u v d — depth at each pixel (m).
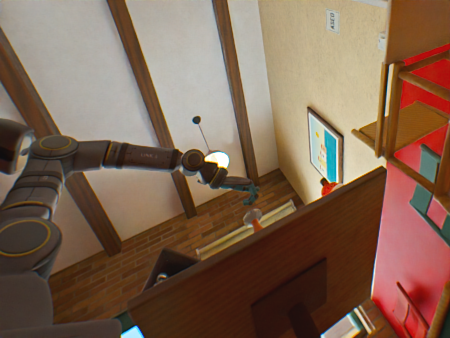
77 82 2.182
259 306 0.798
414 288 1.702
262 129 3.266
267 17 2.559
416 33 0.739
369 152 1.720
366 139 0.951
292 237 0.768
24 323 0.332
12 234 0.415
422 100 1.242
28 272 0.392
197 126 2.836
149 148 0.740
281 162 3.472
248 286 0.751
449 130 0.633
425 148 1.197
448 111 1.139
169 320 0.649
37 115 2.023
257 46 2.837
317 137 2.266
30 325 0.335
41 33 1.966
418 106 1.098
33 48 1.975
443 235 1.207
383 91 0.764
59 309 2.385
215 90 2.787
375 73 1.467
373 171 0.883
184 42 2.469
